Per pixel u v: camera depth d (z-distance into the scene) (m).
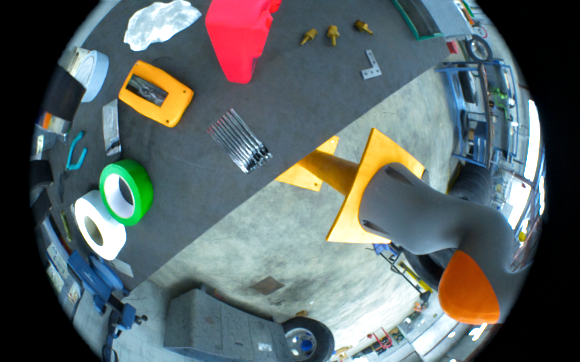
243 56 0.105
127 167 0.169
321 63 0.232
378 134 0.365
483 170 1.388
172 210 0.245
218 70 0.198
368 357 10.407
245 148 0.244
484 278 0.070
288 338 1.716
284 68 0.222
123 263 0.235
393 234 0.330
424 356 3.984
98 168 0.169
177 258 1.182
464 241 0.166
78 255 0.125
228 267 1.341
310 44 0.215
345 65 0.241
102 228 0.157
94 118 0.136
